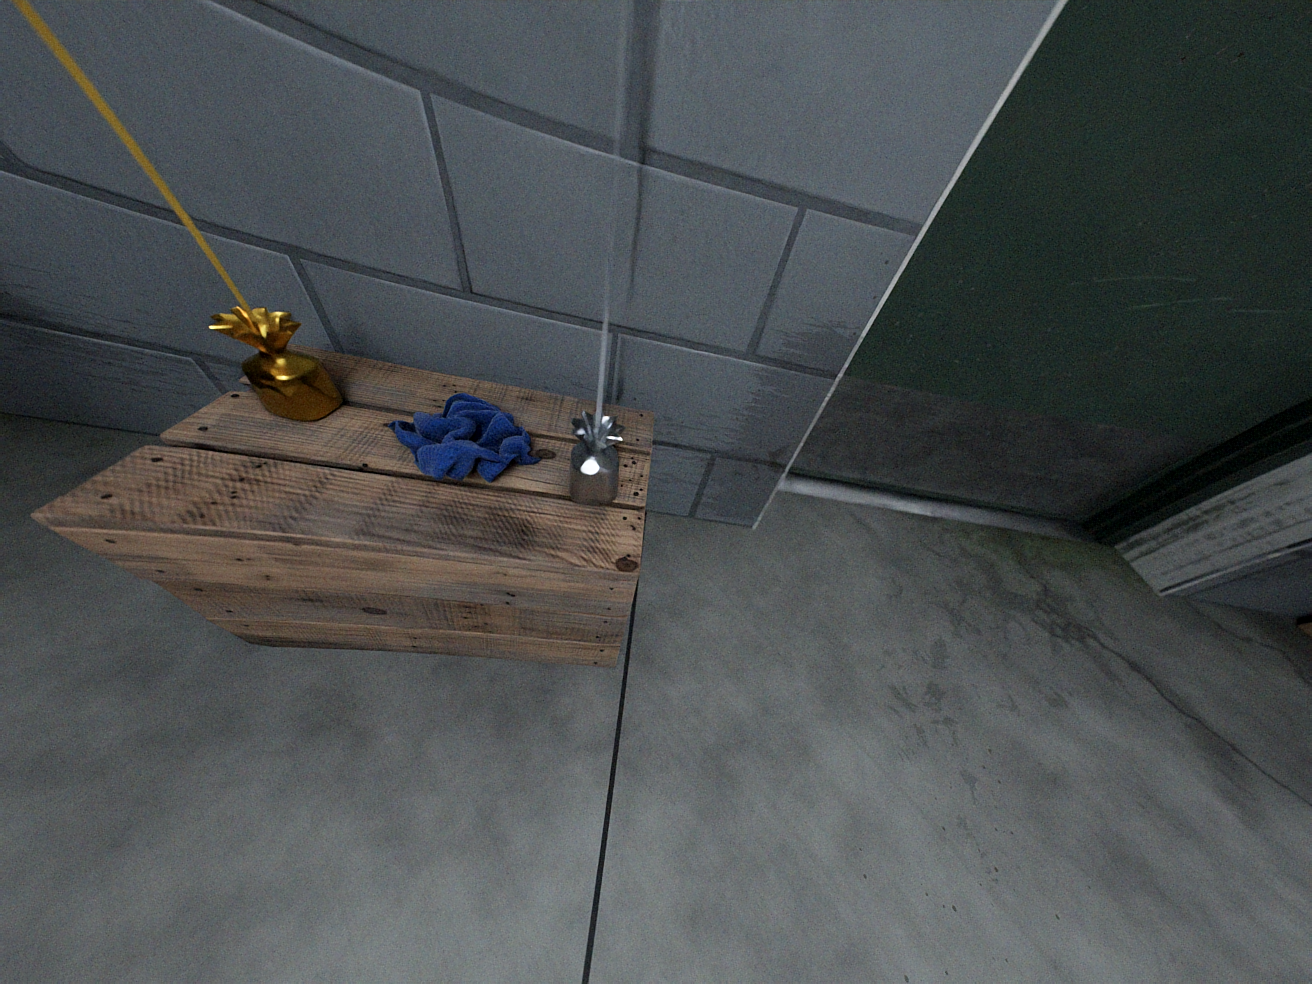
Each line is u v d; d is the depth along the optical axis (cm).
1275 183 66.5
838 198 49.0
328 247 55.3
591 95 43.8
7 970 45.8
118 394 74.3
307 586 49.8
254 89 45.9
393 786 55.2
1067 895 63.9
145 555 44.9
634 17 40.4
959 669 82.8
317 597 51.7
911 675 79.7
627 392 69.1
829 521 101.8
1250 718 90.3
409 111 45.6
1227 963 64.4
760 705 70.3
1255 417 94.2
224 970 46.2
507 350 64.4
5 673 57.8
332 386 52.6
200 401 74.4
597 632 58.9
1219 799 78.2
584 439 44.6
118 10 43.9
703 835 58.0
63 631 60.8
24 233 57.8
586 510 51.7
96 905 47.9
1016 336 81.1
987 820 67.1
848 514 104.7
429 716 60.4
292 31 43.0
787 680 74.0
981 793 69.3
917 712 75.4
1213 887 69.5
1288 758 86.5
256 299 61.0
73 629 61.1
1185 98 59.8
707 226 51.3
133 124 49.1
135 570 46.9
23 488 71.6
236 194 52.2
